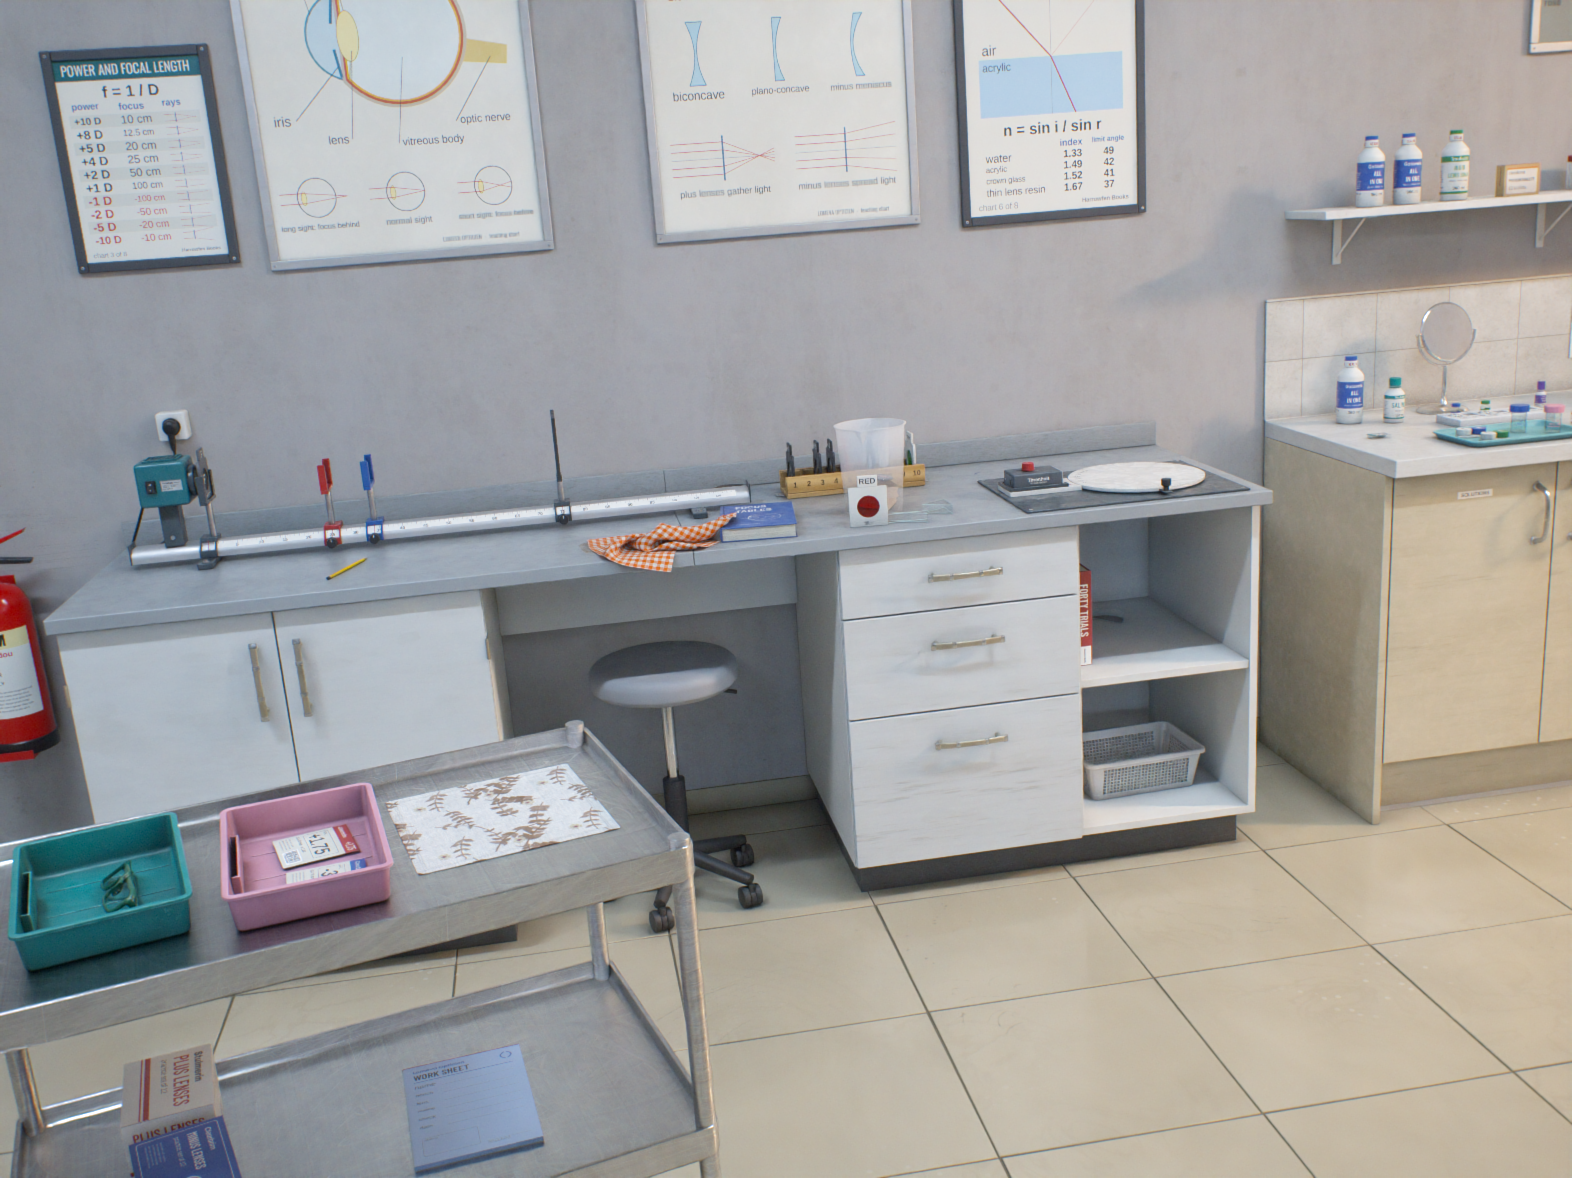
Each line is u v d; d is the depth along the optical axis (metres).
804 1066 2.736
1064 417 3.766
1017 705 3.252
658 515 3.389
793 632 3.792
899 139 3.522
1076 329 3.714
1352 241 3.774
